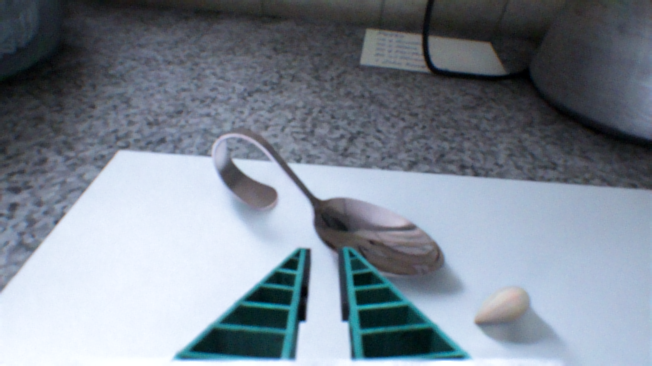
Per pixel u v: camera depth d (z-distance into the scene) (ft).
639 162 0.779
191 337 0.420
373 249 0.530
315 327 0.439
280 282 0.339
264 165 0.671
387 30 1.341
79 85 0.872
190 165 0.657
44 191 0.595
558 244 0.569
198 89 0.897
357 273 0.333
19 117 0.753
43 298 0.444
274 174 0.653
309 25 1.326
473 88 1.007
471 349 0.431
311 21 1.363
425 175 0.680
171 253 0.508
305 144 0.747
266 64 1.038
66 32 1.121
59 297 0.447
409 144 0.773
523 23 1.373
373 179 0.661
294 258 0.364
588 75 0.811
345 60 1.099
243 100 0.870
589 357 0.433
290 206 0.594
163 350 0.407
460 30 1.401
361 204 0.576
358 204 0.576
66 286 0.458
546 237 0.579
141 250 0.508
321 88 0.946
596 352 0.439
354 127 0.810
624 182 0.720
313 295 0.472
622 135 0.811
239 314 0.280
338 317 0.451
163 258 0.500
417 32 1.347
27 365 0.386
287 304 0.306
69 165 0.648
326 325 0.442
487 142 0.799
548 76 0.915
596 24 0.781
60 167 0.643
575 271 0.531
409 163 0.721
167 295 0.458
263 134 0.765
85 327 0.421
